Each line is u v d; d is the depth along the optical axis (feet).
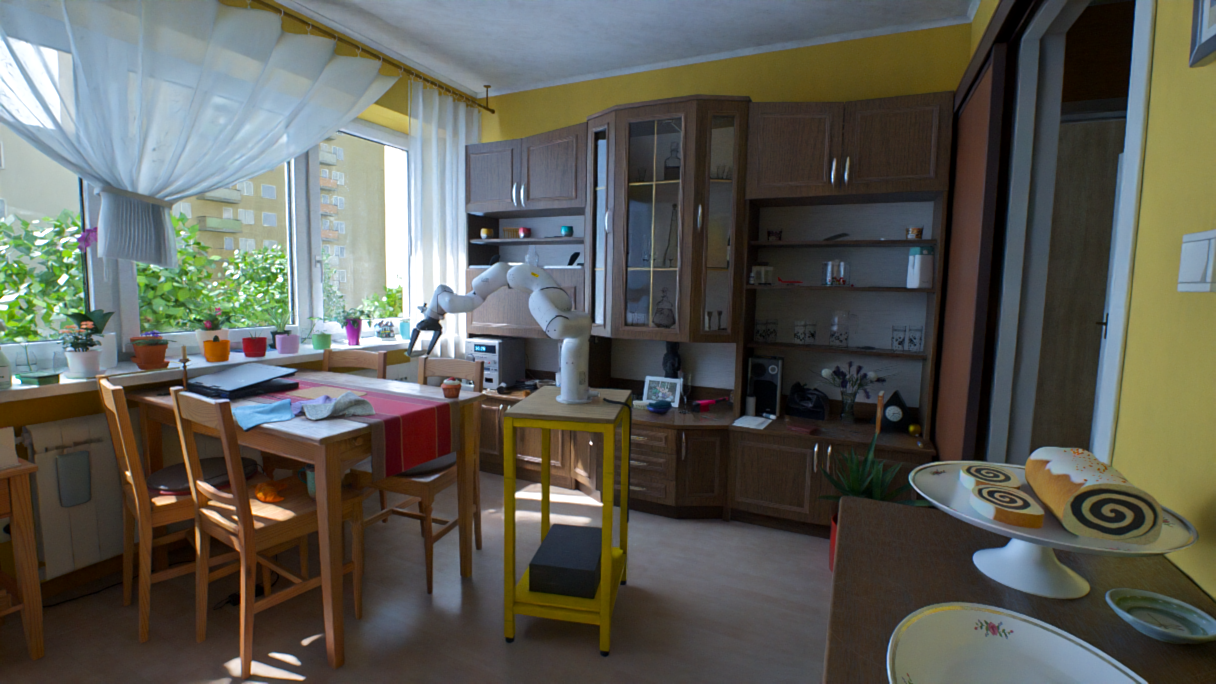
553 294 6.093
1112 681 1.567
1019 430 5.672
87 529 6.448
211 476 6.280
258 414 5.616
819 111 8.285
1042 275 5.483
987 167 5.547
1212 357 2.251
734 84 9.957
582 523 8.862
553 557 6.111
